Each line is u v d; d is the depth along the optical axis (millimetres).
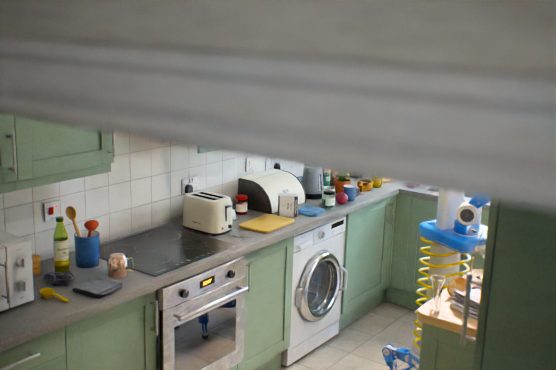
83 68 442
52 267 3294
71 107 464
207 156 4238
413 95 317
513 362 1440
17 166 2832
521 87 287
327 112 344
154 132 425
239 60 369
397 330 4894
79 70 444
